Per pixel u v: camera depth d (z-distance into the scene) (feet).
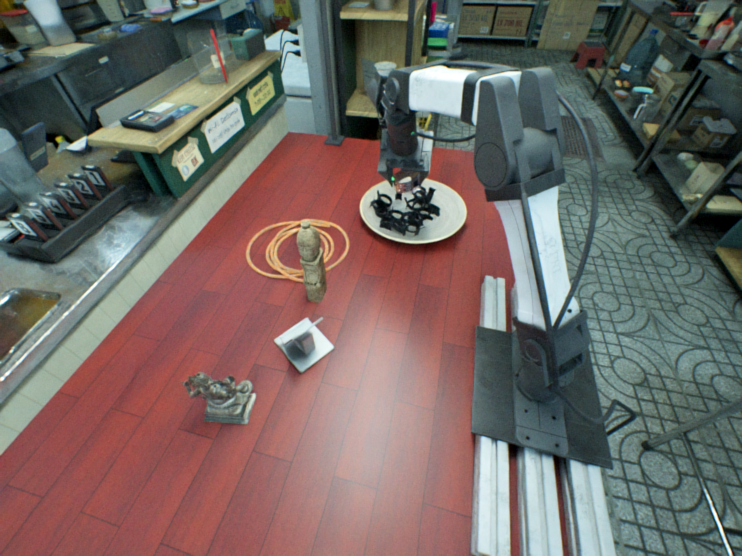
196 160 3.127
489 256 2.706
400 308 2.376
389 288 2.500
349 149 3.915
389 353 2.141
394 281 2.546
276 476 1.692
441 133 10.190
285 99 4.674
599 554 1.388
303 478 1.684
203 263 2.708
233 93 3.451
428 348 2.160
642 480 4.067
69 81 6.789
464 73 1.471
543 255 1.399
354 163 3.703
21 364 1.956
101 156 3.533
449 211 2.995
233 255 2.764
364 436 1.812
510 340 2.018
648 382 4.882
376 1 4.244
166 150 2.771
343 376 2.043
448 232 2.733
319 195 3.310
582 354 1.604
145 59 8.395
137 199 2.920
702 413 4.578
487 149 1.344
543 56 14.946
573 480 1.547
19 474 1.718
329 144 3.976
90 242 2.626
